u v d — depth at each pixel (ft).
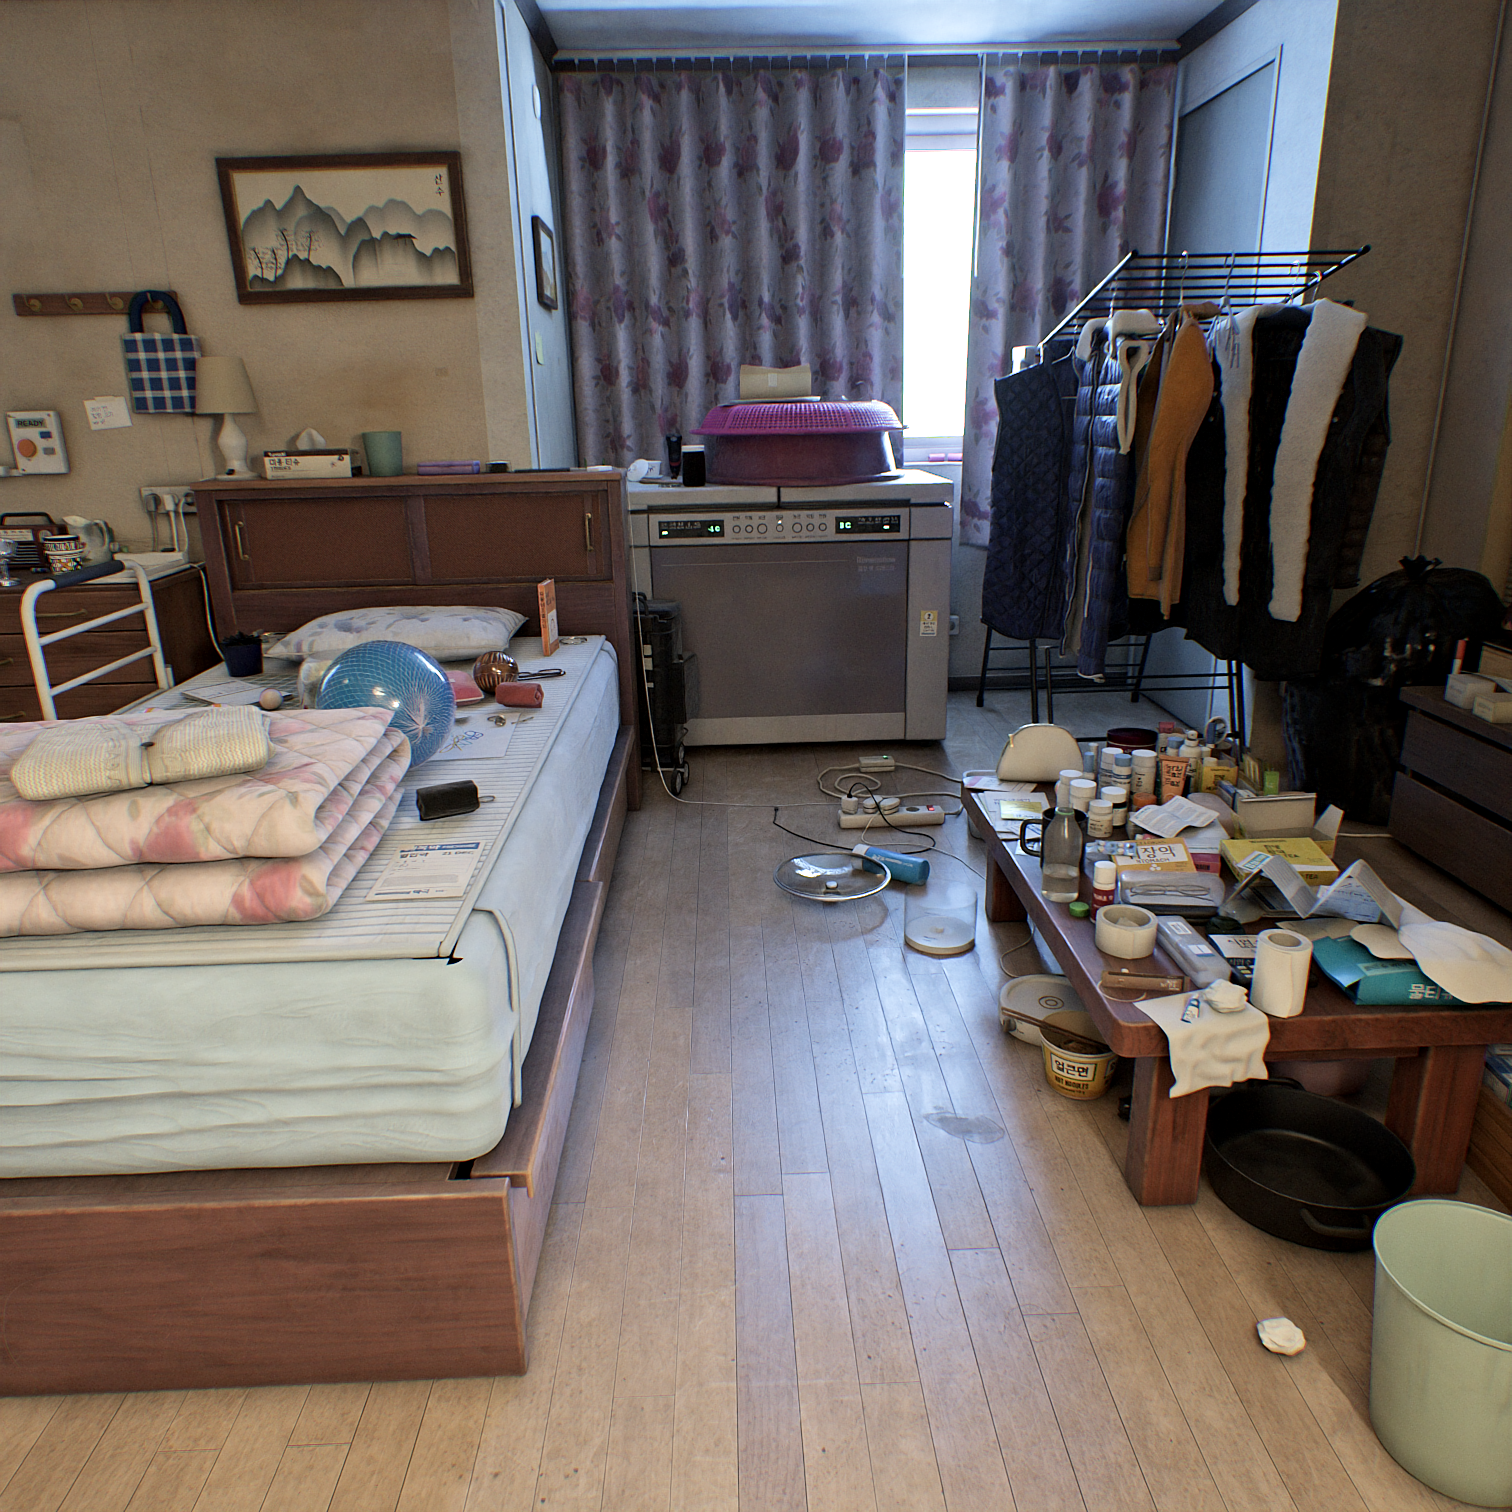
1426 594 9.355
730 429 11.484
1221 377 9.470
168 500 10.220
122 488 10.391
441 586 10.044
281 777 4.502
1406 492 10.629
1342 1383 4.349
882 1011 7.076
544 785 6.195
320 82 9.428
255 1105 4.235
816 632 11.917
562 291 12.867
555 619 9.367
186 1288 4.286
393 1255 4.268
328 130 9.539
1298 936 4.976
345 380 10.159
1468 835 8.345
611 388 13.438
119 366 10.065
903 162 12.488
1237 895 6.005
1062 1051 6.031
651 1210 5.373
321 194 9.645
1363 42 9.454
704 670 12.008
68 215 9.679
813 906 8.573
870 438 11.693
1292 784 10.487
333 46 9.350
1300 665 9.575
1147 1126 5.190
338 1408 4.343
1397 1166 5.301
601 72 12.478
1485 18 9.426
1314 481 9.061
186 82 9.398
